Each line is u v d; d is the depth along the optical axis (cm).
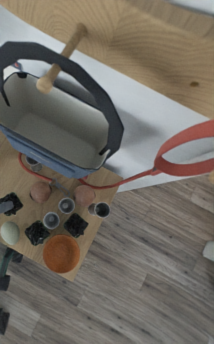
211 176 21.9
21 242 66.0
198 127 25.2
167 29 20.5
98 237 146.0
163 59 23.1
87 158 51.1
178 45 21.2
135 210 149.9
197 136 24.6
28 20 27.7
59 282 140.7
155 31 21.0
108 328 138.4
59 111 44.7
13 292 138.4
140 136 44.0
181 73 23.6
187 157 42.2
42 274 140.8
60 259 64.8
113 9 21.2
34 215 67.3
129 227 148.0
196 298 143.9
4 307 136.8
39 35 31.4
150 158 51.2
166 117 34.2
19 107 47.7
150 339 139.0
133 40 22.7
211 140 33.9
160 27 20.6
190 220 150.9
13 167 69.1
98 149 49.0
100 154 41.0
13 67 43.3
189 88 24.8
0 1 27.9
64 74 37.3
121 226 147.8
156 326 140.2
